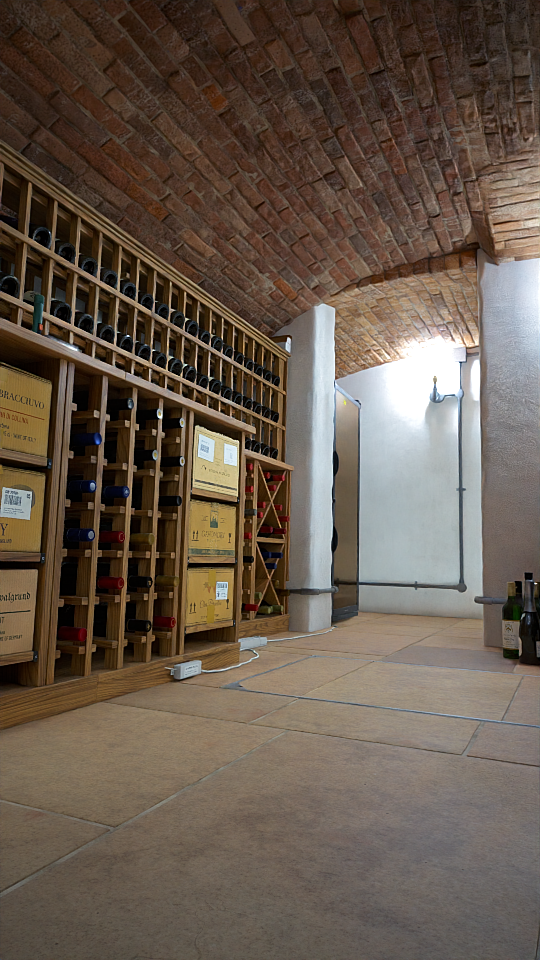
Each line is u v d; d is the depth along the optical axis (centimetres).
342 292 349.8
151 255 239.8
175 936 64.1
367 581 476.6
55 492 153.1
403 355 477.5
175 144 222.2
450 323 418.0
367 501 484.2
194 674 199.8
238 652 231.8
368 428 491.3
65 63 183.9
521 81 205.4
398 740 136.7
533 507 295.7
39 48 176.8
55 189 196.7
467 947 63.6
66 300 205.7
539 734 144.5
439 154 250.0
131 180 228.4
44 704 147.2
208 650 212.5
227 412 297.8
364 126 231.8
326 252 309.4
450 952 62.8
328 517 362.8
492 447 306.7
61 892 71.9
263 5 181.4
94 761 117.5
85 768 113.5
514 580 295.0
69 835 86.4
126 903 70.0
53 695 149.8
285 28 188.5
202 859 80.6
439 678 210.6
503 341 310.9
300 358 355.3
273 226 280.3
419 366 480.8
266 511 320.8
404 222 297.6
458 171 260.7
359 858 82.0
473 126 231.1
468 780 112.7
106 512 177.2
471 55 198.0
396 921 67.9
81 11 171.7
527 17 181.6
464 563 449.4
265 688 186.9
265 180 252.7
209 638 236.2
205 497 220.8
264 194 260.2
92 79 190.4
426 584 456.3
